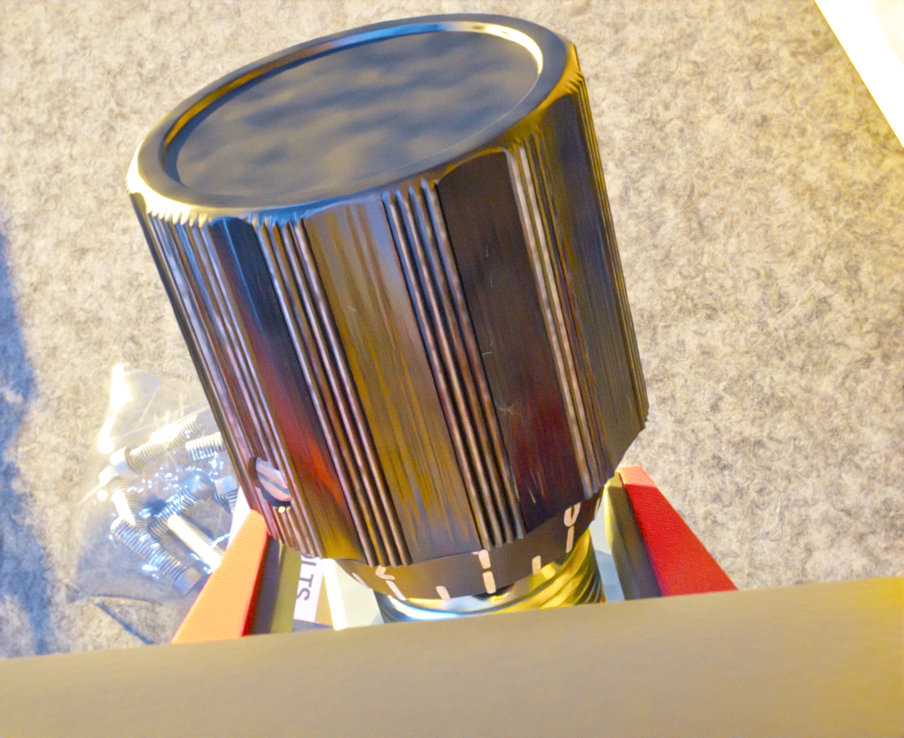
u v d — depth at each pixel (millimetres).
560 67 125
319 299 117
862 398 361
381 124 126
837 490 359
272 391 125
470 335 120
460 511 129
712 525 368
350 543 133
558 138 121
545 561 141
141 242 449
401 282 116
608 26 407
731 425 372
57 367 451
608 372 133
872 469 357
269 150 126
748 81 389
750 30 391
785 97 384
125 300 447
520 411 126
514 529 131
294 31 444
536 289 122
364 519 130
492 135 116
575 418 129
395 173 114
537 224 120
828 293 370
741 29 392
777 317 373
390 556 131
